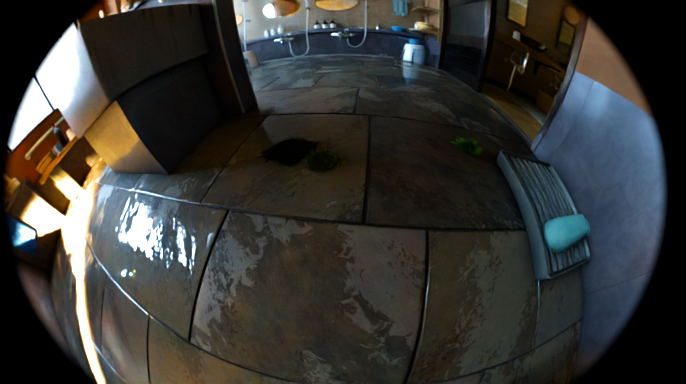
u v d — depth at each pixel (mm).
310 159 449
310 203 380
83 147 581
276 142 522
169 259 293
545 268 188
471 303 223
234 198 397
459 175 414
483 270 261
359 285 273
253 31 1664
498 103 852
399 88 820
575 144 239
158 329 170
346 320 233
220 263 298
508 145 510
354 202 377
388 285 269
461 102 752
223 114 683
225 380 123
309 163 455
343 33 1575
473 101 789
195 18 213
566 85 171
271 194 399
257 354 183
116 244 298
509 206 343
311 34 1703
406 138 511
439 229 331
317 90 804
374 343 202
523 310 174
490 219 329
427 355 170
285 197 392
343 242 325
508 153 415
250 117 656
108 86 123
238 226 352
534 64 770
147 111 311
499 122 638
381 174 423
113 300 172
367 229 338
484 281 246
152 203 399
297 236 335
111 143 335
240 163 473
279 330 220
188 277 272
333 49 1933
